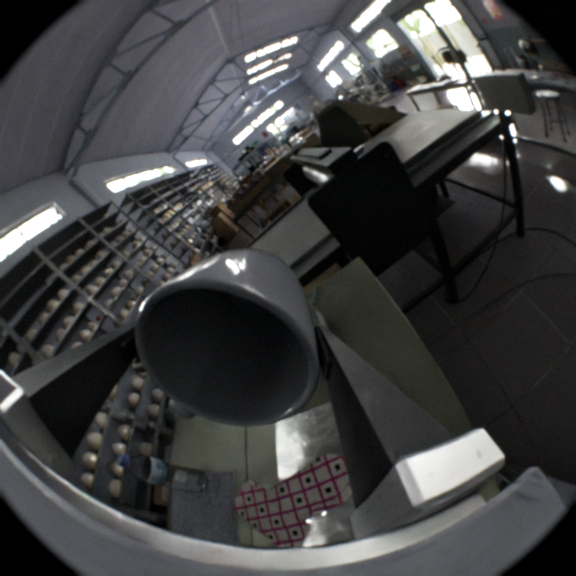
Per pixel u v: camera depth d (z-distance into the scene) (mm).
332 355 80
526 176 900
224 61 5786
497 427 517
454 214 1342
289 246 1045
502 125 467
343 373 65
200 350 130
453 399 200
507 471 219
